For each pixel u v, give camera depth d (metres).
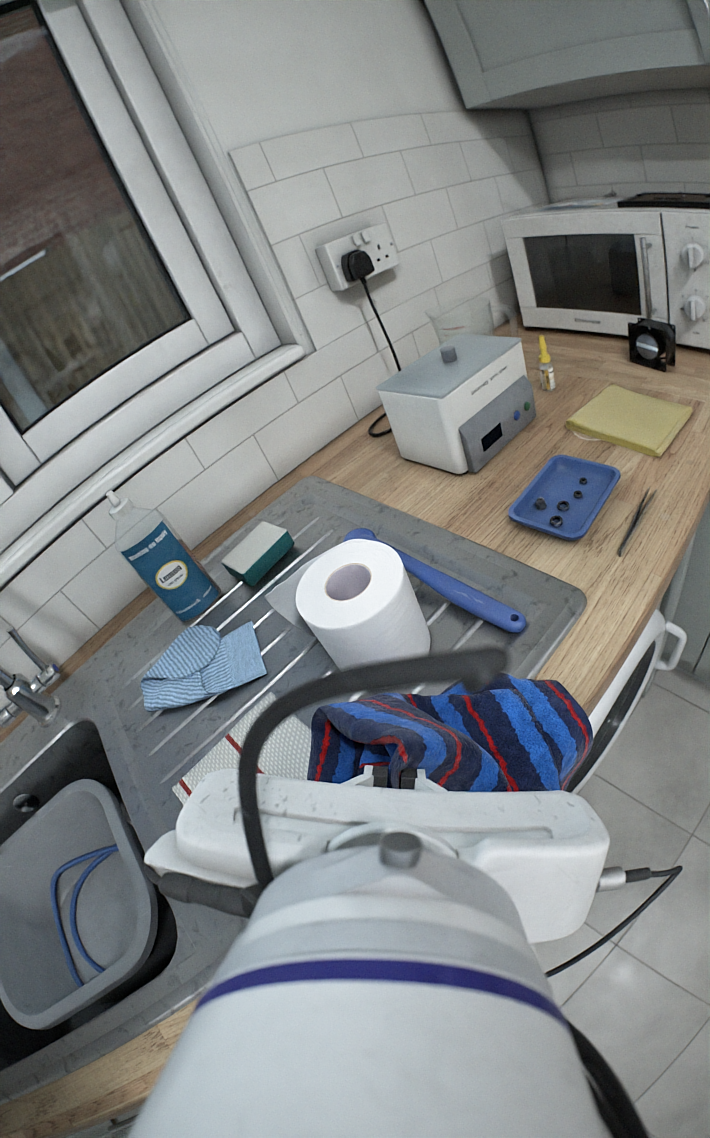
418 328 0.851
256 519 0.711
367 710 0.326
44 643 0.596
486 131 0.742
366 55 0.520
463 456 0.592
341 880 0.101
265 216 0.575
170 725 0.476
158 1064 0.194
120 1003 0.239
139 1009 0.234
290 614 0.458
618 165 0.745
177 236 0.573
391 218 0.709
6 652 0.556
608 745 0.838
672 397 0.583
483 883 0.108
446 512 0.571
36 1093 0.151
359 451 0.760
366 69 0.536
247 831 0.128
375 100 0.580
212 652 0.525
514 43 0.478
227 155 0.499
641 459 0.514
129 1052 0.202
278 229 0.598
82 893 0.486
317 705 0.436
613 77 0.442
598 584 0.415
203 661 0.517
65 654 0.626
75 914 0.460
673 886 0.731
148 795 0.411
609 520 0.466
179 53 0.366
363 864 0.104
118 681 0.560
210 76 0.414
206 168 0.517
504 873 0.139
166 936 0.375
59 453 0.591
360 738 0.300
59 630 0.608
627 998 0.582
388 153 0.642
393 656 0.391
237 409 0.683
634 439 0.529
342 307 0.728
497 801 0.197
